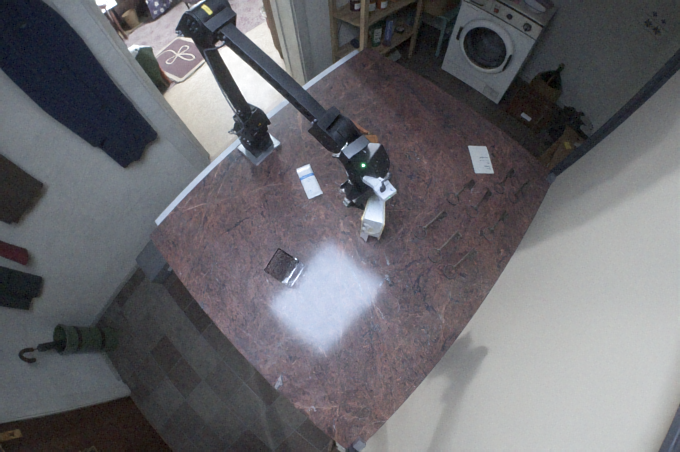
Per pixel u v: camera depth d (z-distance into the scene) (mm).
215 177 926
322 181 910
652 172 319
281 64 2169
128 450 977
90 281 1298
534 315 466
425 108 1004
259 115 783
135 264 1594
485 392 422
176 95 2117
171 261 834
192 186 922
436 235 847
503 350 479
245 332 766
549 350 351
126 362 1429
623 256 310
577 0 1184
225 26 433
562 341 336
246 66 2183
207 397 1385
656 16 771
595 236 425
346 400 704
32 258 848
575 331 322
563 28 1456
